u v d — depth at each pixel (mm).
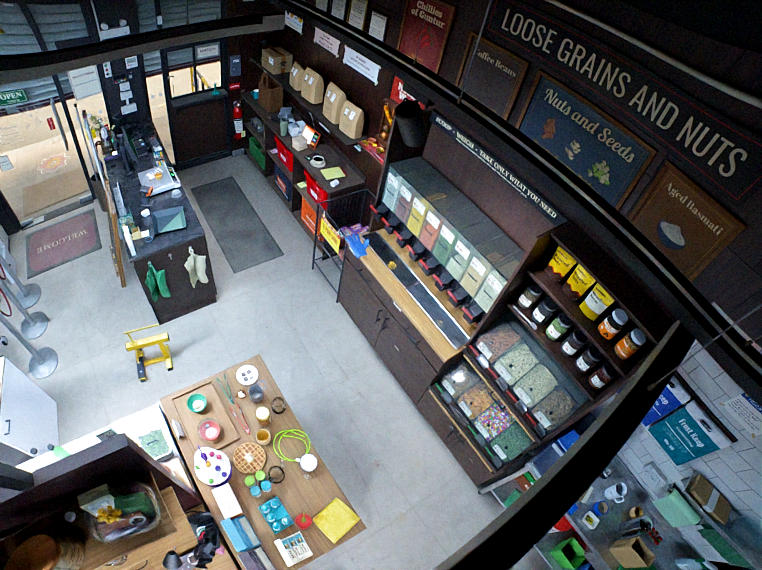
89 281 3549
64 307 3315
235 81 4270
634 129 1557
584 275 1980
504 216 2453
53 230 3853
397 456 3052
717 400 1585
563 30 1606
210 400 2194
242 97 4479
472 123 922
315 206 3958
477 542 434
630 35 1351
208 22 1157
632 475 2170
